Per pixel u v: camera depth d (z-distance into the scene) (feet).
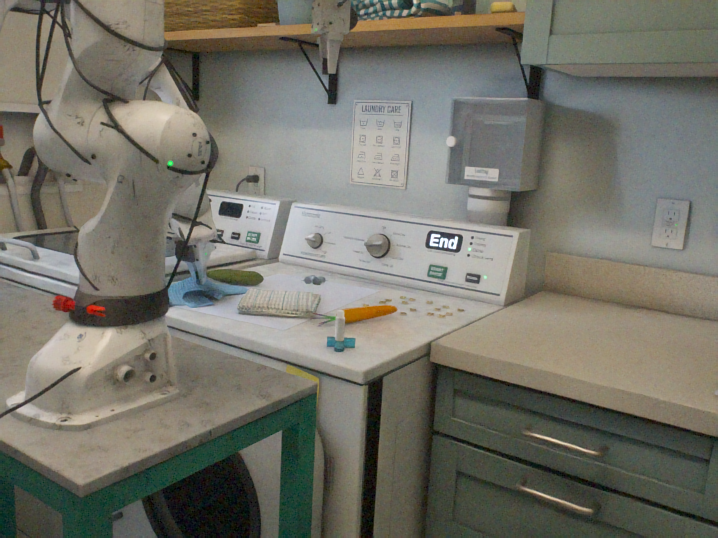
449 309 4.941
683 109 5.010
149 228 2.835
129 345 2.835
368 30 5.436
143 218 2.792
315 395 3.261
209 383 3.174
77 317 2.820
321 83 6.608
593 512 3.653
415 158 6.349
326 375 3.745
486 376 4.067
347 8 4.262
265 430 3.001
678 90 5.013
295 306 4.606
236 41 6.550
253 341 4.017
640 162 5.229
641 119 5.184
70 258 5.536
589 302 5.391
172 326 4.429
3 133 6.920
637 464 3.606
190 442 2.627
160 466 2.528
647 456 3.571
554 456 3.844
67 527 2.331
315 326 4.337
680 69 4.514
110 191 2.725
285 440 3.274
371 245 5.688
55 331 3.818
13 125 6.991
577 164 5.504
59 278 5.143
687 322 4.931
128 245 2.811
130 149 2.646
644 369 3.839
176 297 4.784
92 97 2.776
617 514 3.681
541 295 5.547
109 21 2.626
